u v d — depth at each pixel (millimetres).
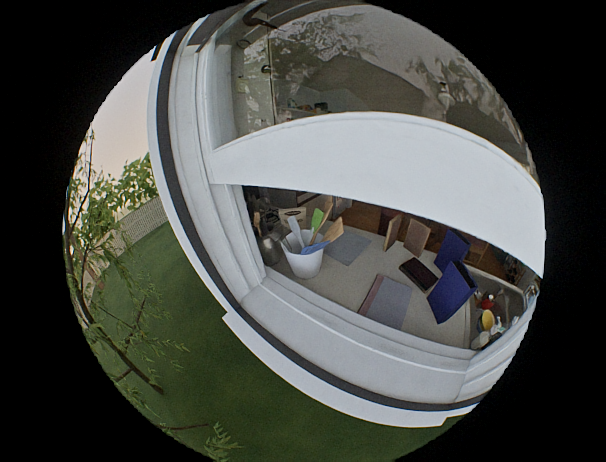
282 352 307
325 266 718
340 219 502
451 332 299
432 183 69
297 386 238
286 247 662
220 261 371
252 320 388
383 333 318
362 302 529
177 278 2567
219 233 350
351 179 105
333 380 233
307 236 706
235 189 351
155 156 163
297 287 493
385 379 211
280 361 297
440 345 222
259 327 369
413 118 58
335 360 286
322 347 320
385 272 638
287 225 834
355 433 445
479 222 52
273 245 677
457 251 448
